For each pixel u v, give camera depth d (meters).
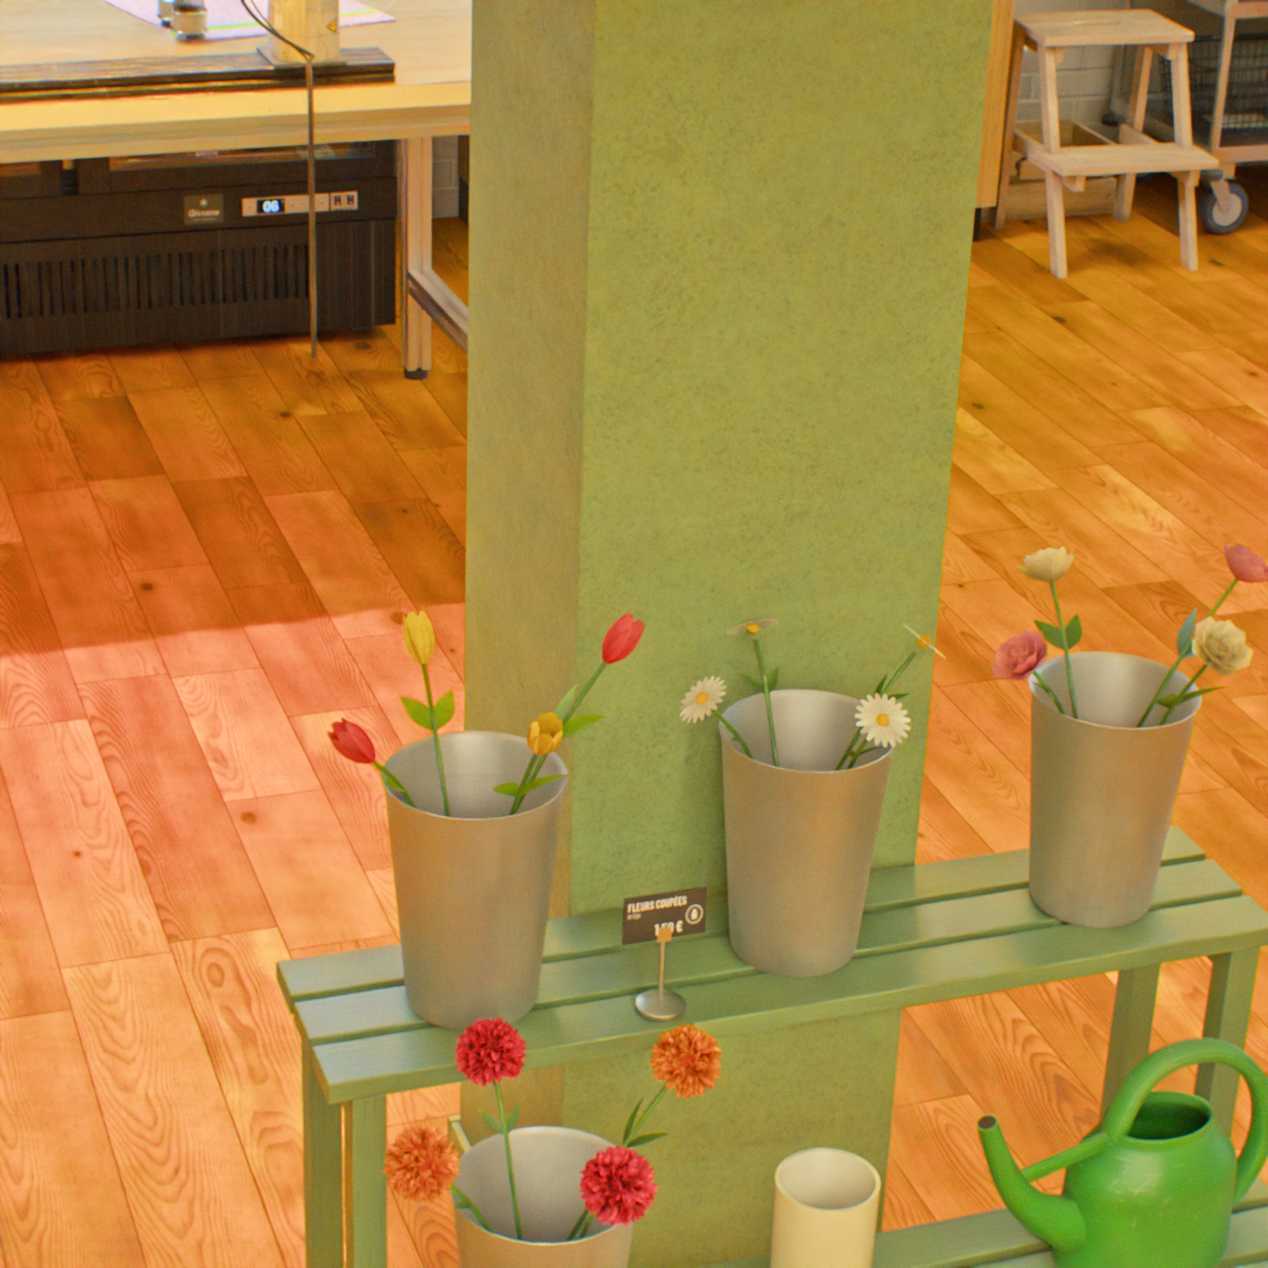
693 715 2.306
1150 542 4.775
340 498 4.800
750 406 2.363
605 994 2.396
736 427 2.367
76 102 3.660
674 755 2.486
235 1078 3.222
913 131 2.306
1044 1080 3.288
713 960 2.446
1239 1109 3.251
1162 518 4.874
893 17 2.256
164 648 4.239
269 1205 3.010
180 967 3.431
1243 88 6.822
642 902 2.318
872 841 2.398
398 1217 3.001
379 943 3.501
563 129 2.276
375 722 4.047
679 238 2.273
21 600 4.372
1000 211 6.386
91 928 3.504
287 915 3.552
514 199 2.430
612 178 2.231
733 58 2.223
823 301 2.344
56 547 4.562
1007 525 4.816
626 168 2.231
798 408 2.380
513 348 2.485
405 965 2.340
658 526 2.381
